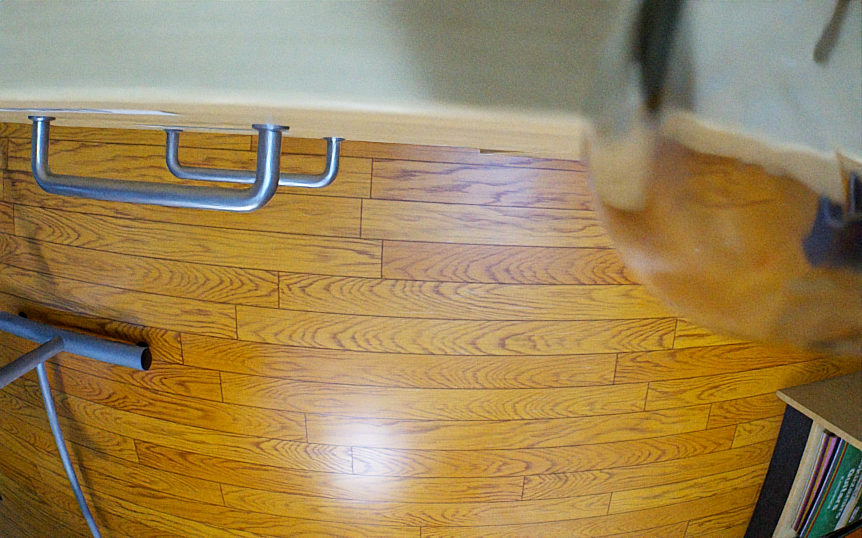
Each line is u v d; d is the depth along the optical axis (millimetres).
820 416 910
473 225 950
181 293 863
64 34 69
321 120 143
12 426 769
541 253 972
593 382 1001
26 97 69
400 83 80
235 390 886
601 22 85
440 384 951
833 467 871
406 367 939
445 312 947
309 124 170
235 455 887
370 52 79
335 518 925
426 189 934
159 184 183
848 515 878
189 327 867
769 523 1019
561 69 84
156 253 853
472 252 951
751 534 1075
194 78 74
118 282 838
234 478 887
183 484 866
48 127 174
